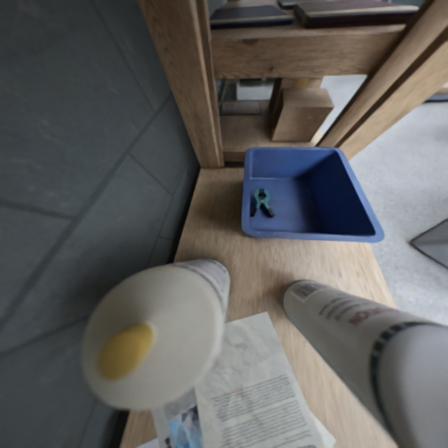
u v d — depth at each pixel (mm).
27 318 141
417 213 584
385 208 602
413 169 712
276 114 612
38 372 153
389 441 219
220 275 221
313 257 366
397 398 97
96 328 119
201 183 518
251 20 359
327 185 389
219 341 118
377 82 334
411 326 122
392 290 448
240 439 224
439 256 460
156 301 123
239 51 306
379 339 122
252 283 340
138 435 232
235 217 438
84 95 175
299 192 473
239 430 228
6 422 133
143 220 306
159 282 136
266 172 480
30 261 140
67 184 165
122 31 220
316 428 226
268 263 363
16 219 129
